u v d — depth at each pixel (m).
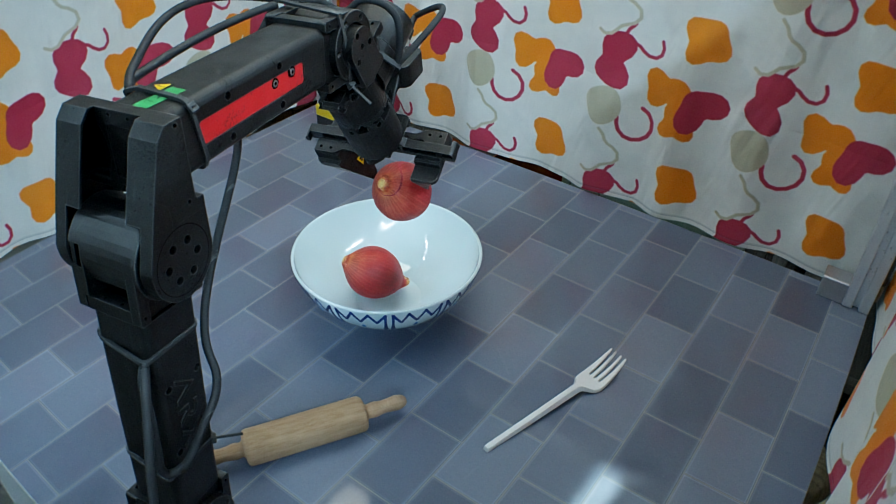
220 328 0.920
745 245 1.092
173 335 0.459
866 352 1.600
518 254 1.067
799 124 0.956
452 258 0.977
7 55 0.920
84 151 0.429
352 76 0.593
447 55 1.292
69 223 0.432
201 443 0.521
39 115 1.001
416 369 0.871
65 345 0.882
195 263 0.438
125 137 0.407
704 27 0.963
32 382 0.827
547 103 1.211
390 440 0.781
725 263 1.060
